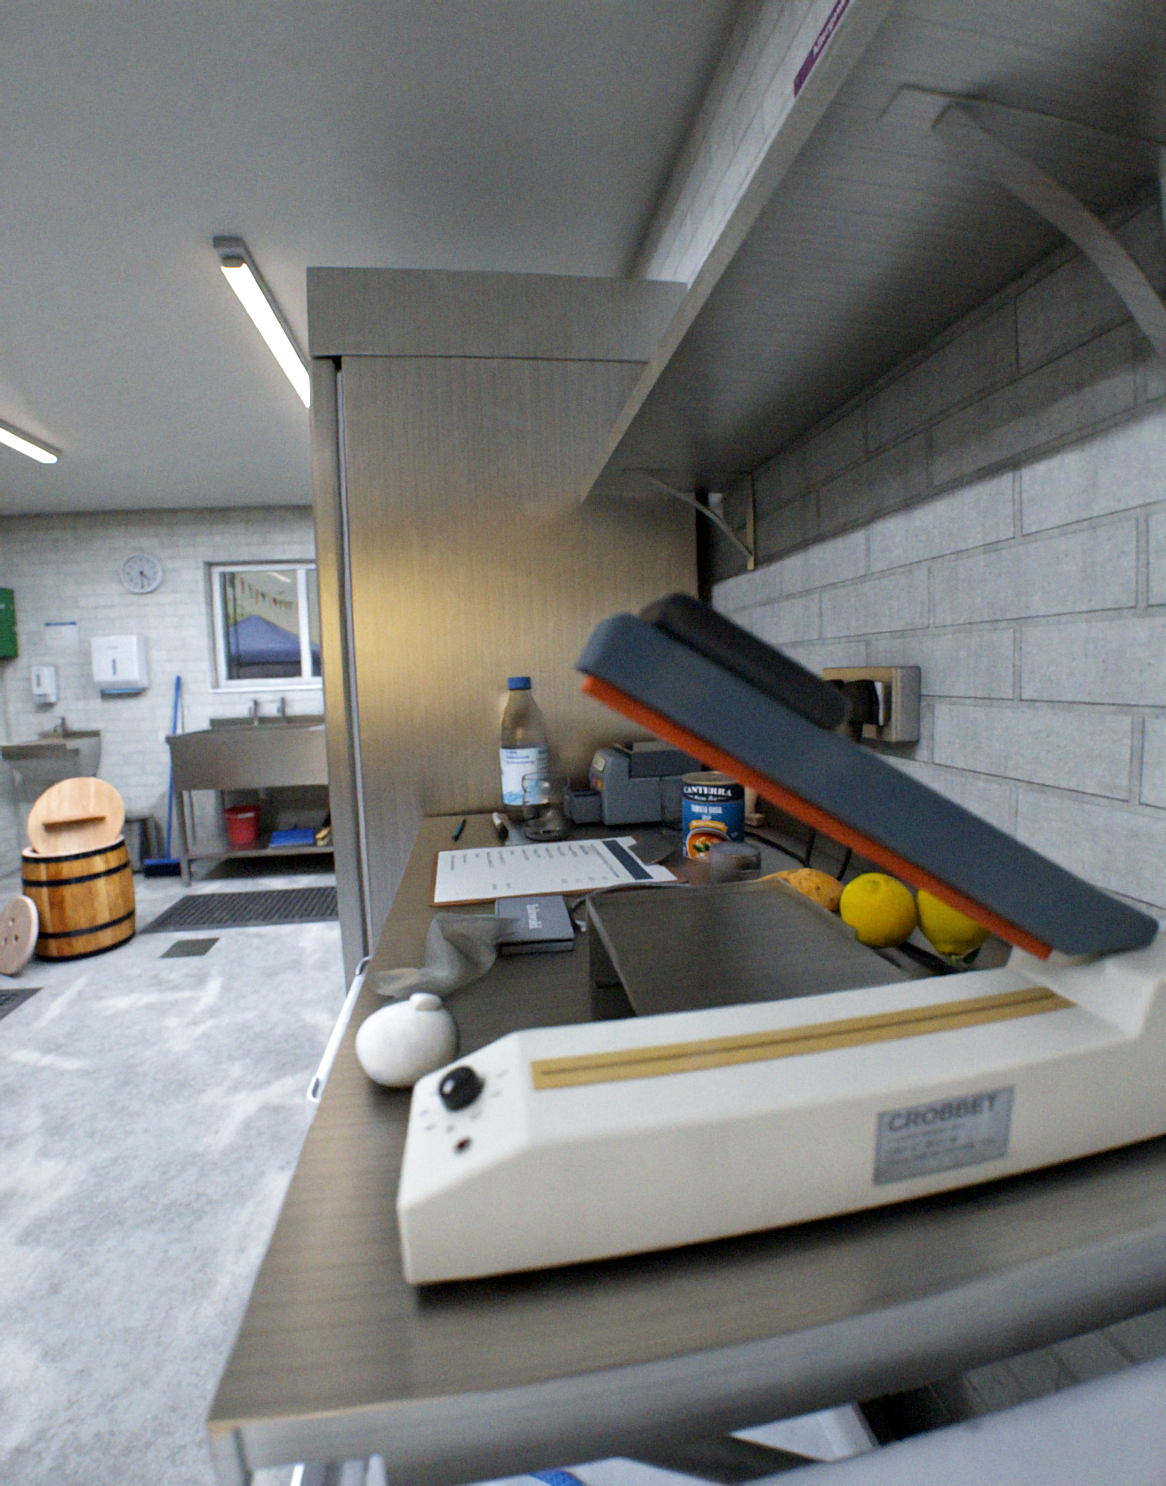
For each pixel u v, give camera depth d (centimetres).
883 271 49.4
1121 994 29.4
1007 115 33.2
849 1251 25.6
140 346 195.0
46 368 202.7
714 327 58.4
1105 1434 20.9
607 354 115.9
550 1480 59.5
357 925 118.0
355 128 118.8
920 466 64.5
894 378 67.3
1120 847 44.7
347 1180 30.8
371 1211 28.9
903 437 66.7
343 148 123.6
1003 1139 27.4
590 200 142.7
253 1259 114.7
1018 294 50.2
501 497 115.3
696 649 25.8
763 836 94.8
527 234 154.3
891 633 71.2
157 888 343.7
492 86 110.9
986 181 38.9
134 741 390.2
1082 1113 28.1
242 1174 136.9
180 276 161.6
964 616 59.8
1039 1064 27.4
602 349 115.7
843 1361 23.0
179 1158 141.4
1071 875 29.6
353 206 141.0
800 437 88.4
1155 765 41.9
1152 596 41.5
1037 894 29.2
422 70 106.7
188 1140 147.6
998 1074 27.1
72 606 378.3
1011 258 47.0
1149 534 41.4
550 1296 24.3
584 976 52.7
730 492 114.3
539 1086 27.4
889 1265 24.7
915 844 28.0
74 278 157.6
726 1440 24.7
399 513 113.0
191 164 124.2
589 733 121.2
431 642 115.7
